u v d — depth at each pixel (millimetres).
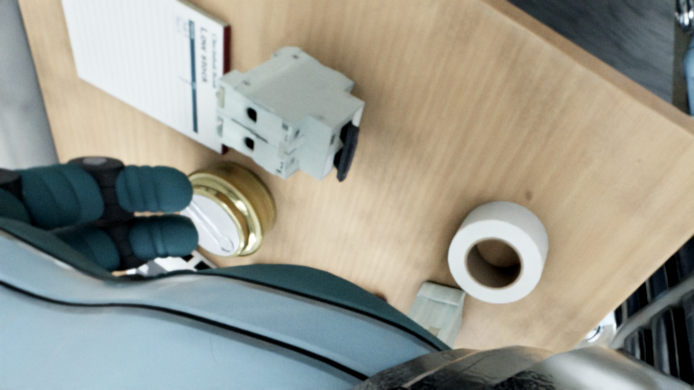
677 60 916
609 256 339
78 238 117
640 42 423
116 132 411
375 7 280
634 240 325
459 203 349
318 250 427
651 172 292
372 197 370
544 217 335
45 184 102
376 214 380
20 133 443
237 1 304
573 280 362
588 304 372
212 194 365
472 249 359
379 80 308
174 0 309
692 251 603
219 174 368
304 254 437
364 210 381
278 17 302
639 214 312
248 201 375
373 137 336
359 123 332
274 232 430
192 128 373
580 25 382
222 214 372
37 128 456
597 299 366
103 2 326
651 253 327
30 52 414
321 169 296
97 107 399
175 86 353
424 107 310
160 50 337
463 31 274
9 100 418
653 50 425
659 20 501
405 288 424
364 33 292
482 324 423
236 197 372
